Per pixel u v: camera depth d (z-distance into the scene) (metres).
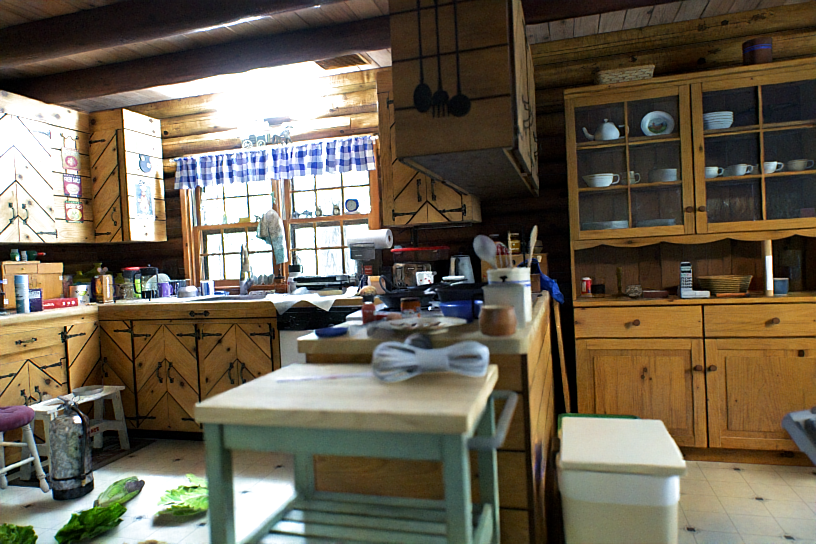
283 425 1.070
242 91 3.984
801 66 2.702
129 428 3.602
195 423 3.429
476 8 1.720
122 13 2.586
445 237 3.596
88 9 2.678
